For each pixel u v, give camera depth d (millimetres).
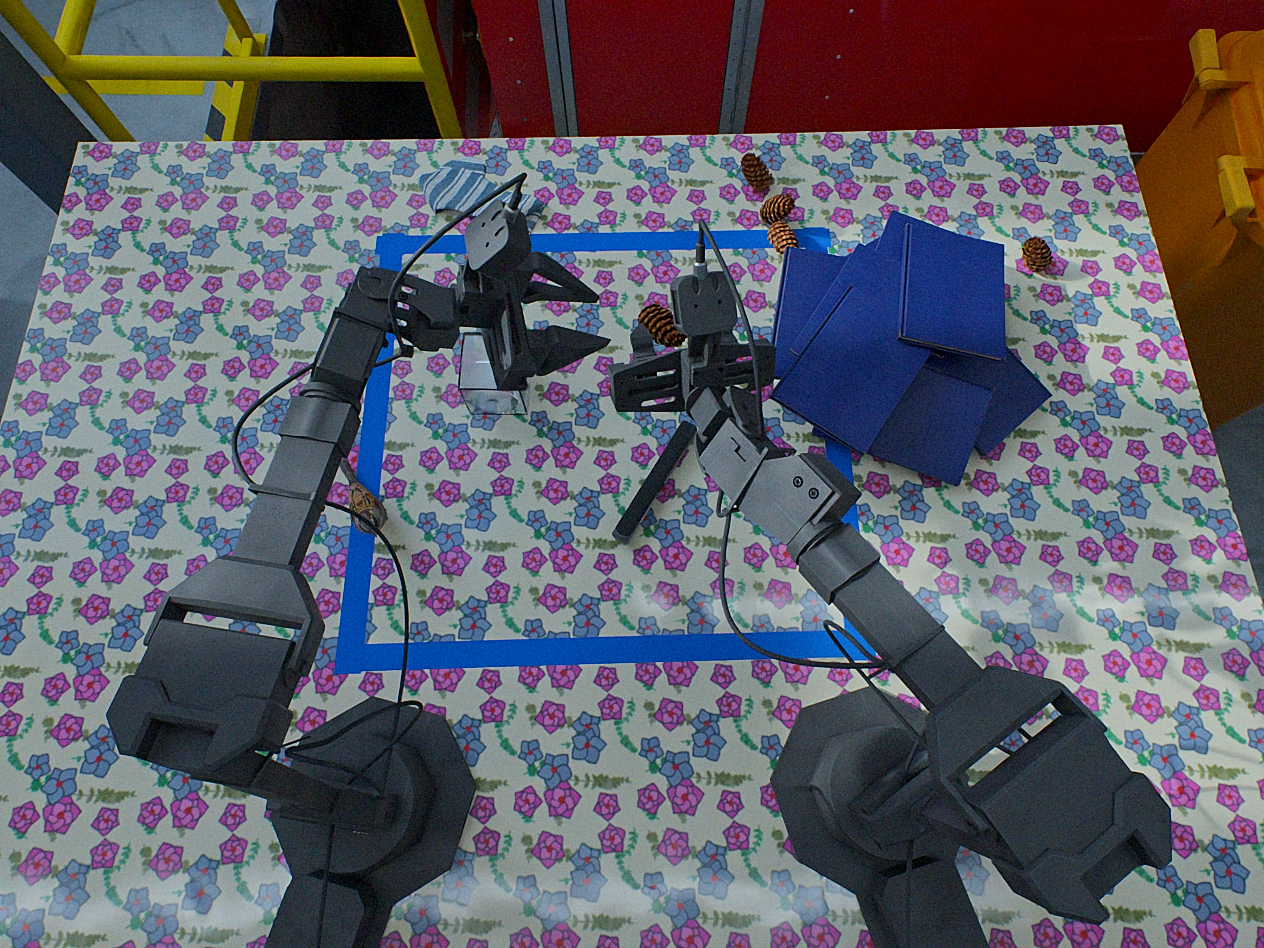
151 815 885
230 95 2232
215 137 2181
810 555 573
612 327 1097
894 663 521
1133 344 1085
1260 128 1217
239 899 856
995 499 1009
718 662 939
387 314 650
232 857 870
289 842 866
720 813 883
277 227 1155
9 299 2005
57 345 1088
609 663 939
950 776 487
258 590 541
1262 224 1178
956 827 620
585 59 1726
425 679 933
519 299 721
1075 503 1007
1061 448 1033
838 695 926
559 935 843
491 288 684
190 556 986
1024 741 909
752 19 1632
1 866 868
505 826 879
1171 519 999
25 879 864
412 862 858
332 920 800
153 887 860
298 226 1155
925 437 1005
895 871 831
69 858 870
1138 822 470
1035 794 474
